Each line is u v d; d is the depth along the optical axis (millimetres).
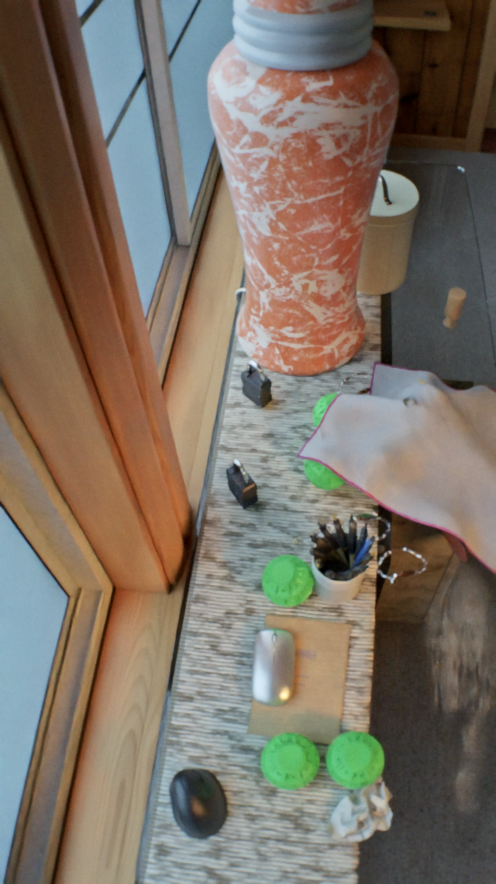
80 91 487
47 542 894
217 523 1071
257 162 873
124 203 1117
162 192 1357
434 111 2825
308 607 983
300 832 802
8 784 789
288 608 984
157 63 1119
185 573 1075
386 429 1073
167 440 905
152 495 854
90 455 725
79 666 963
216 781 837
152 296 1356
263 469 1123
